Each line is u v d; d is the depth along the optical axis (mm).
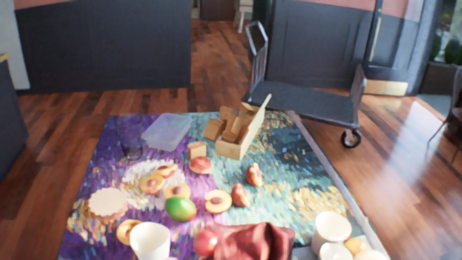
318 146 1007
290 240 603
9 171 1865
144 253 487
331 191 799
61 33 2776
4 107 1745
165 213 704
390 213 1714
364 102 3327
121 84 3224
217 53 4746
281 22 3083
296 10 3020
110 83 3195
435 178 2036
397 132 2707
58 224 1513
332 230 611
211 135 995
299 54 3333
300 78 3503
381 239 1524
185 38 3044
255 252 591
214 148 968
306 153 966
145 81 3251
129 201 730
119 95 3134
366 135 2619
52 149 2167
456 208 1704
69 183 1838
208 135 1001
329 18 3111
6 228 1404
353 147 2366
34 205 1613
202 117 1153
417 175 2076
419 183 1984
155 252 496
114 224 656
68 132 2410
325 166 900
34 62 2891
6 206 1558
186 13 2889
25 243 1344
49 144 2226
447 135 2714
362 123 2834
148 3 2764
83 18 2732
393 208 1754
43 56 2876
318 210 732
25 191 1709
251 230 628
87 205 701
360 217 702
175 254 598
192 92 3273
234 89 3406
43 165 1977
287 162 917
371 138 2574
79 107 2845
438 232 1524
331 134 2603
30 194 1693
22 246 1321
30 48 2789
